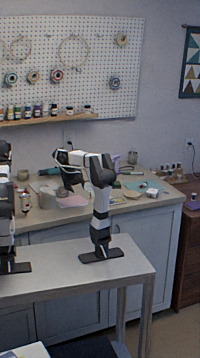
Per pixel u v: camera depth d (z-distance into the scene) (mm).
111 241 2158
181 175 3117
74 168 2064
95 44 2399
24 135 2456
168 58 2766
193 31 2751
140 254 2092
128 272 1954
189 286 3039
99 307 2615
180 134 3125
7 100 2258
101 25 2358
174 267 2822
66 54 2329
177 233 2698
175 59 2799
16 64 2188
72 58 2362
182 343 2844
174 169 3148
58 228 2191
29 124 2406
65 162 1963
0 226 1636
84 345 2348
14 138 2427
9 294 1705
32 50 2201
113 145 2851
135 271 1968
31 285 1777
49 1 2144
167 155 3147
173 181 3107
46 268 1893
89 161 1810
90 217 2248
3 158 1745
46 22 2165
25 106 2292
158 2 2519
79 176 2106
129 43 2519
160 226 2601
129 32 2481
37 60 2247
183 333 2928
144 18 2488
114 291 2617
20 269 1845
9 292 1716
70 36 2253
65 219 2164
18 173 2446
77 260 1979
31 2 2089
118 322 2474
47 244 2058
